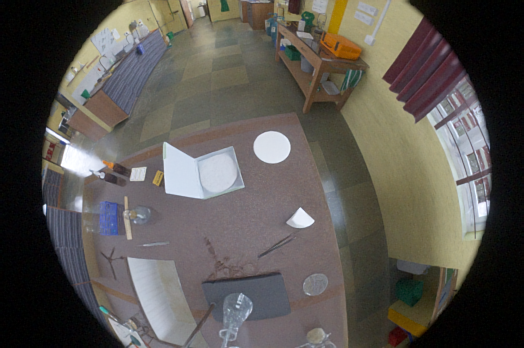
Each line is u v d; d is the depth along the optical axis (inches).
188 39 107.51
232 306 11.42
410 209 33.15
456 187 14.94
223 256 14.24
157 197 16.12
